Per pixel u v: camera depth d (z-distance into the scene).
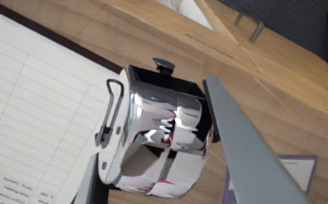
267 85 0.311
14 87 0.288
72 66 0.282
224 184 0.356
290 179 0.076
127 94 0.115
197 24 0.451
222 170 0.349
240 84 0.309
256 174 0.083
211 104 0.117
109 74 0.287
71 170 0.326
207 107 0.122
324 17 1.221
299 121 0.329
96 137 0.147
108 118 0.141
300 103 0.320
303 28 1.235
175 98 0.118
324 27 1.237
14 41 0.271
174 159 0.114
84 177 0.141
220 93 0.117
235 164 0.090
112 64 0.292
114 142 0.116
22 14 0.274
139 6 0.361
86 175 0.141
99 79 0.288
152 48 0.291
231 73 0.304
